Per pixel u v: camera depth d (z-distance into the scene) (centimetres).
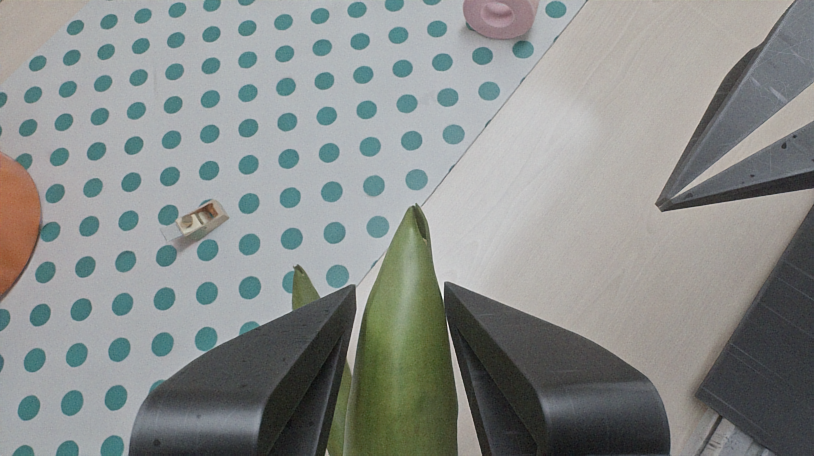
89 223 43.8
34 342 41.0
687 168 12.3
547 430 6.7
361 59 45.9
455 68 44.6
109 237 43.2
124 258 42.4
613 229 39.0
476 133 42.4
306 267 40.4
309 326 10.2
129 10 50.8
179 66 48.0
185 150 45.0
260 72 46.7
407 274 12.9
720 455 30.1
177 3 50.4
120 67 48.7
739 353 31.1
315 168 43.0
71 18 51.3
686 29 43.6
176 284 41.2
